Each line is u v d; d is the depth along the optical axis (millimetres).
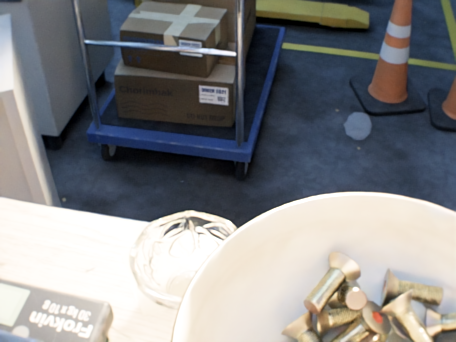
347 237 454
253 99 2003
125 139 1865
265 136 2117
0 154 1122
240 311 427
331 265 443
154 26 1759
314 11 2703
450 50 2612
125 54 1815
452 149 2054
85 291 514
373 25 2786
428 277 445
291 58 2535
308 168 1982
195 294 378
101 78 2382
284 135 2120
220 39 1833
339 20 2659
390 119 2193
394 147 2064
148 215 1821
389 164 1994
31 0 1634
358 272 436
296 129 2147
